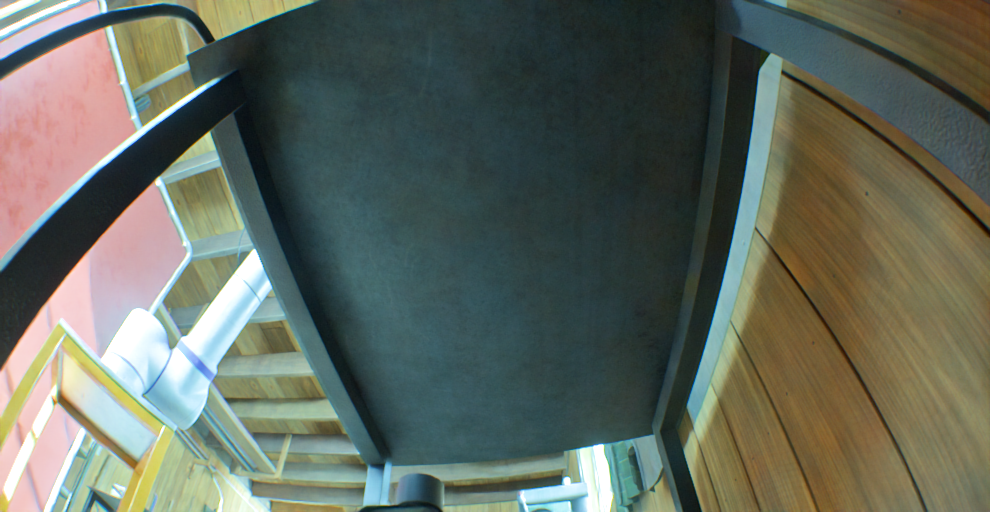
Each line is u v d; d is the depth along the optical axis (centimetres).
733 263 66.8
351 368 70.4
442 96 46.1
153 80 197.6
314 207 53.3
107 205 23.1
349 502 483.3
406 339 66.5
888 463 27.6
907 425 25.4
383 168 50.7
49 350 55.6
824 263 41.4
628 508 138.4
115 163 24.0
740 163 46.1
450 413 77.4
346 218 54.4
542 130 48.5
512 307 63.1
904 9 21.1
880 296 31.1
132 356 86.6
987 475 12.7
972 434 15.8
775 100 47.7
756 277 59.3
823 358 41.9
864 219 33.2
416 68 44.3
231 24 207.4
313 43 42.0
